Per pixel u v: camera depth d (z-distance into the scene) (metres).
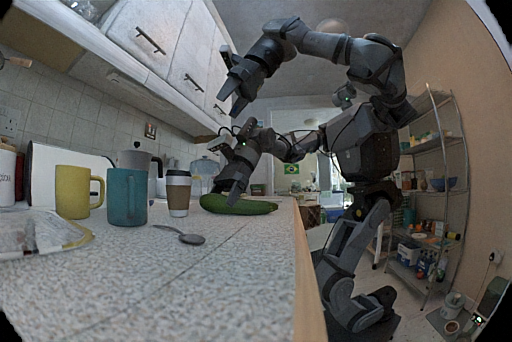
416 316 0.442
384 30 0.925
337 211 4.064
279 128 4.009
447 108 0.690
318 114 3.088
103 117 0.535
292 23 0.310
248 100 0.425
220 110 0.974
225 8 0.982
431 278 0.549
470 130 0.470
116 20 0.269
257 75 0.366
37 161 0.181
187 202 0.368
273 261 0.148
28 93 0.185
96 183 0.341
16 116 0.153
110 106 0.564
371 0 0.675
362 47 0.237
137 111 0.726
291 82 2.089
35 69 0.183
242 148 0.485
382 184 0.561
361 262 1.555
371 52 0.233
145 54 0.415
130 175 0.235
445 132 0.630
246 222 0.330
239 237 0.230
